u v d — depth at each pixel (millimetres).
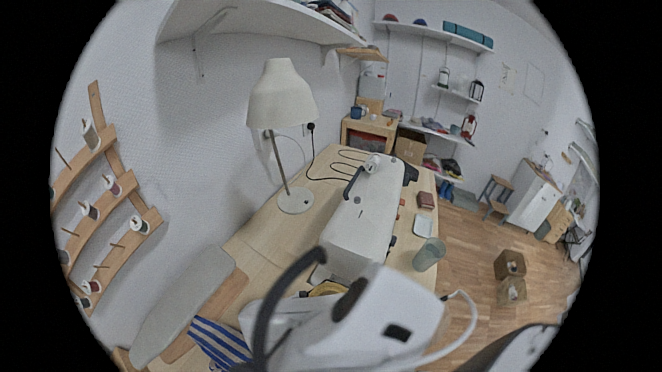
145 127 178
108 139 91
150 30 82
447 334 580
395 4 880
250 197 543
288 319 109
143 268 196
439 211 1500
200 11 100
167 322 151
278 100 164
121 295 106
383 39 1210
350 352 50
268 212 569
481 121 1147
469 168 1493
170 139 243
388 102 1622
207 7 99
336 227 275
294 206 572
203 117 303
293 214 560
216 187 401
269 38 363
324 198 629
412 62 1229
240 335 237
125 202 161
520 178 981
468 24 623
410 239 471
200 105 284
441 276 954
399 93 1501
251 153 491
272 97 162
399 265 404
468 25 631
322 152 923
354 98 1213
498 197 1332
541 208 716
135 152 170
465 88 974
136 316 126
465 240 1172
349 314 63
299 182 707
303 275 393
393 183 370
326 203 608
